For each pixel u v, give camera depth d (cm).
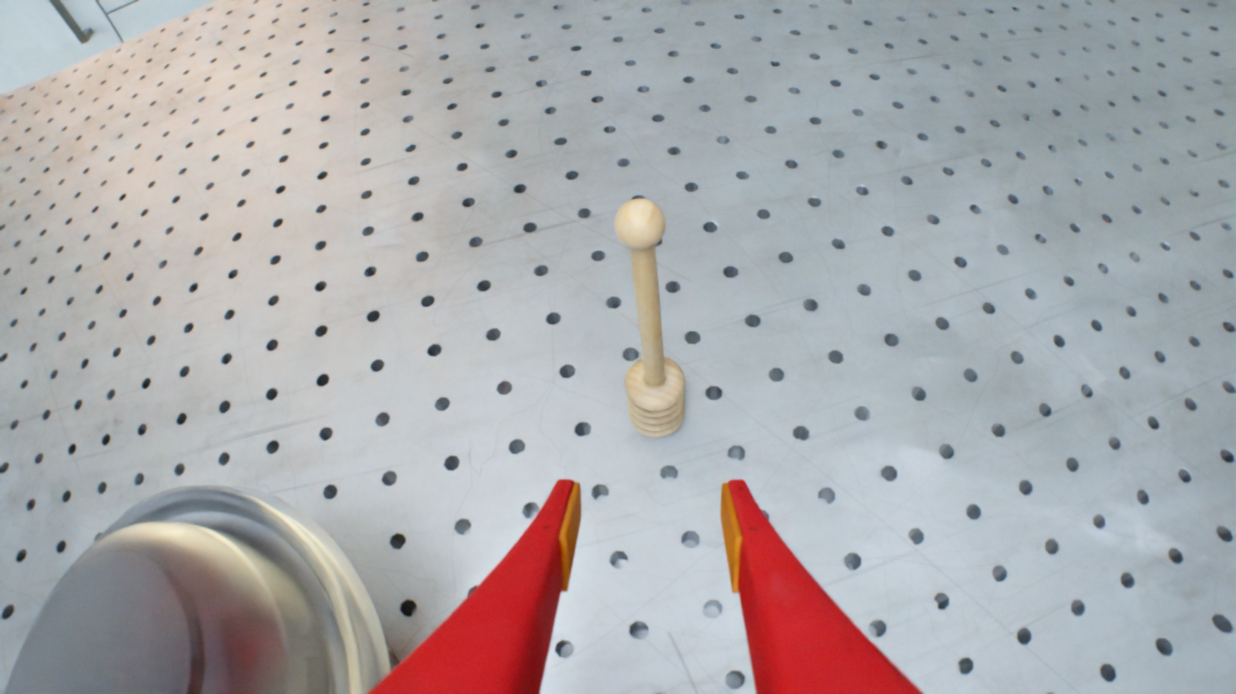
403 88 38.1
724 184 31.6
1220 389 23.1
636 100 35.4
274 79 40.8
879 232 29.3
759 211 30.7
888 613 20.8
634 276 18.5
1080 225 28.6
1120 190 29.6
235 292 31.0
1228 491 20.9
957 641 19.8
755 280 28.5
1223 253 26.9
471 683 7.1
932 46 36.6
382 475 25.3
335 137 36.4
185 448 26.6
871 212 30.0
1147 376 24.0
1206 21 37.5
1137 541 20.4
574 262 29.9
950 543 21.8
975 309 26.7
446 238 31.4
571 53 38.2
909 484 23.2
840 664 7.2
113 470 26.2
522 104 36.1
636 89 35.9
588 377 26.8
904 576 21.4
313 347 28.8
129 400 28.2
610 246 30.2
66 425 27.7
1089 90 34.0
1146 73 34.7
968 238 28.7
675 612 21.7
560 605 22.2
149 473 26.0
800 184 31.2
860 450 24.1
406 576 23.1
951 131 32.5
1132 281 26.6
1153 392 23.5
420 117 36.4
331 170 34.9
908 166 31.4
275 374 28.2
